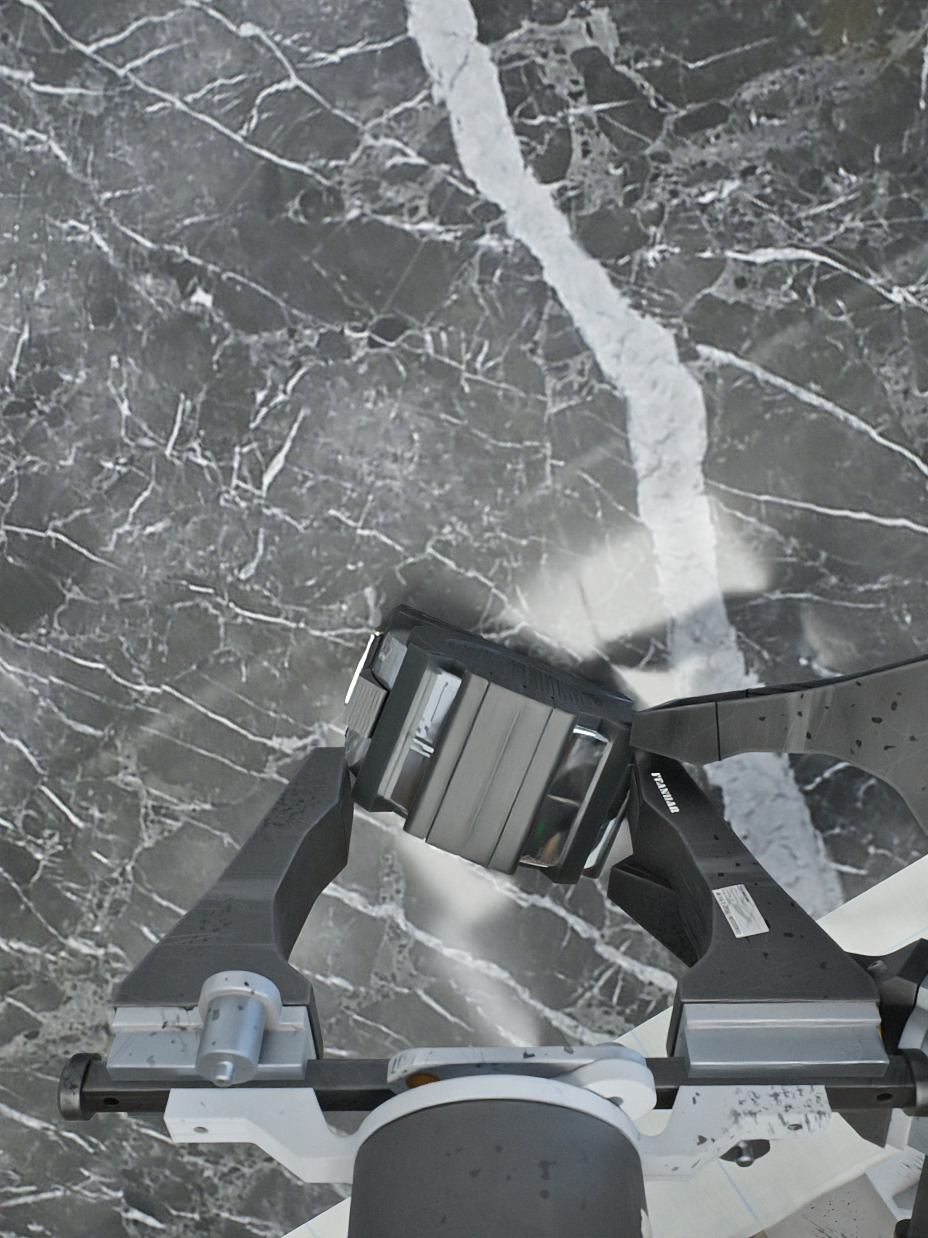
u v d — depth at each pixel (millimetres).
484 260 327
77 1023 360
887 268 319
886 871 337
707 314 324
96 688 348
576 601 335
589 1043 349
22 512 344
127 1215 366
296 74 325
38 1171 367
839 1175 351
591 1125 178
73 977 359
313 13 323
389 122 325
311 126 326
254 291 332
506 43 320
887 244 319
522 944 347
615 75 319
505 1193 164
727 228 321
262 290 332
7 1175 368
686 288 324
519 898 346
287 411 335
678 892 252
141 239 333
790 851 339
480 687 250
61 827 354
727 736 241
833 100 316
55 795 353
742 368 325
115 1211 366
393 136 325
